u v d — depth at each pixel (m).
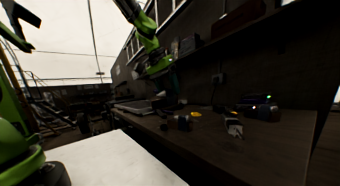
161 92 0.367
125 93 3.162
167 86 1.352
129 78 2.544
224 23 0.547
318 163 1.102
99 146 0.360
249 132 0.333
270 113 0.382
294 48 0.485
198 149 0.275
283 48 0.485
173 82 0.331
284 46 0.478
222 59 0.747
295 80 0.502
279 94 0.555
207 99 0.915
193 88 1.015
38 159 0.159
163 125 0.454
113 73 3.978
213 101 0.873
